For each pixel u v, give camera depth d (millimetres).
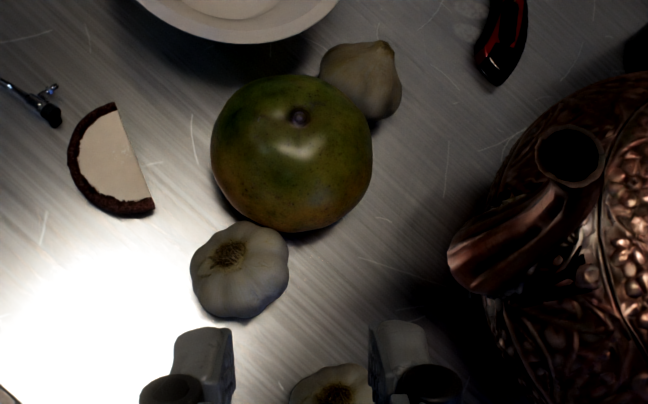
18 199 318
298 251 347
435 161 382
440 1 413
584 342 247
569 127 154
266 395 324
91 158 319
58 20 346
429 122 388
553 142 157
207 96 357
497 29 403
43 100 321
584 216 184
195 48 362
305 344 335
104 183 318
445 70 400
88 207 325
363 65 341
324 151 295
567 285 249
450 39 407
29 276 310
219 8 365
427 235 369
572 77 424
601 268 243
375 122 379
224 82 361
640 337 238
